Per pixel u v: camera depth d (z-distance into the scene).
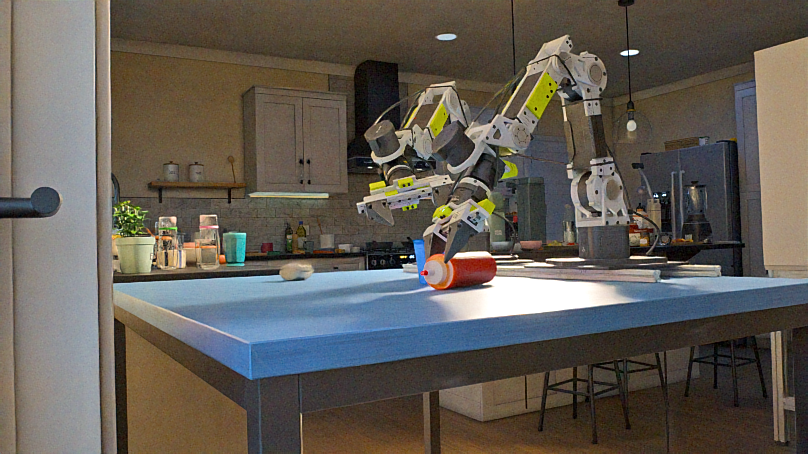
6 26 0.571
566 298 0.850
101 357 0.634
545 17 4.705
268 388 0.553
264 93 5.121
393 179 1.297
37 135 0.592
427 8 4.460
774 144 2.934
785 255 2.896
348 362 0.582
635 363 3.898
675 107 6.815
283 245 5.509
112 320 0.641
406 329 0.614
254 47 5.216
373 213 1.236
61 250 0.598
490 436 3.241
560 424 3.412
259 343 0.540
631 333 0.789
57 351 0.593
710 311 0.856
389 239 6.019
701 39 5.320
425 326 0.625
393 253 5.322
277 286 1.288
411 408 3.839
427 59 5.710
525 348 0.702
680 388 4.125
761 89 2.985
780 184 2.913
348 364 0.582
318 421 3.609
